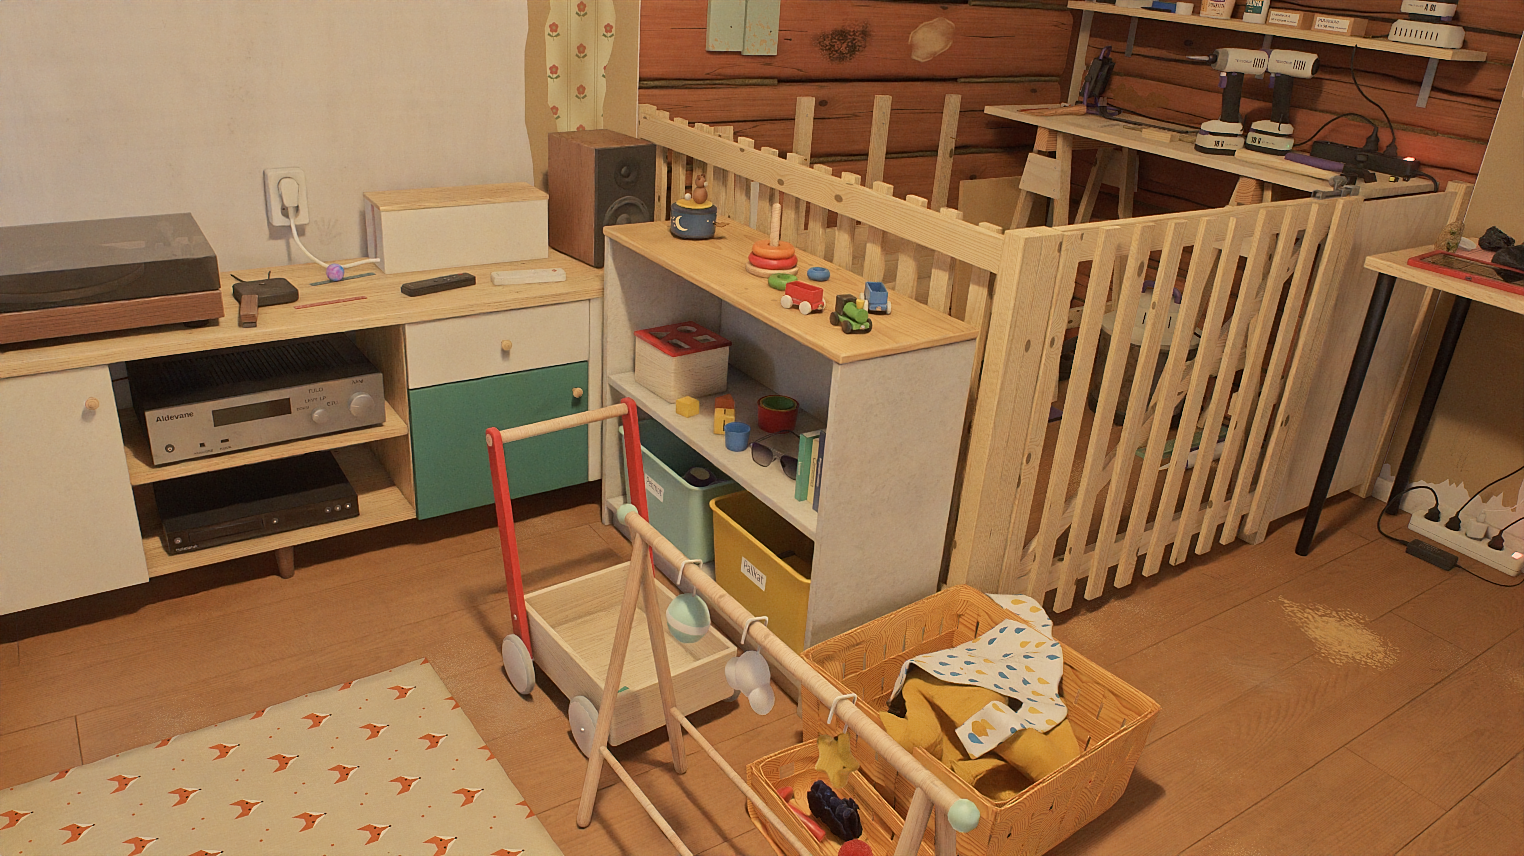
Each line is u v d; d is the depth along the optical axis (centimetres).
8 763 168.5
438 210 230.1
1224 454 238.1
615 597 209.5
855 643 184.4
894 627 190.0
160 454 196.5
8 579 186.5
